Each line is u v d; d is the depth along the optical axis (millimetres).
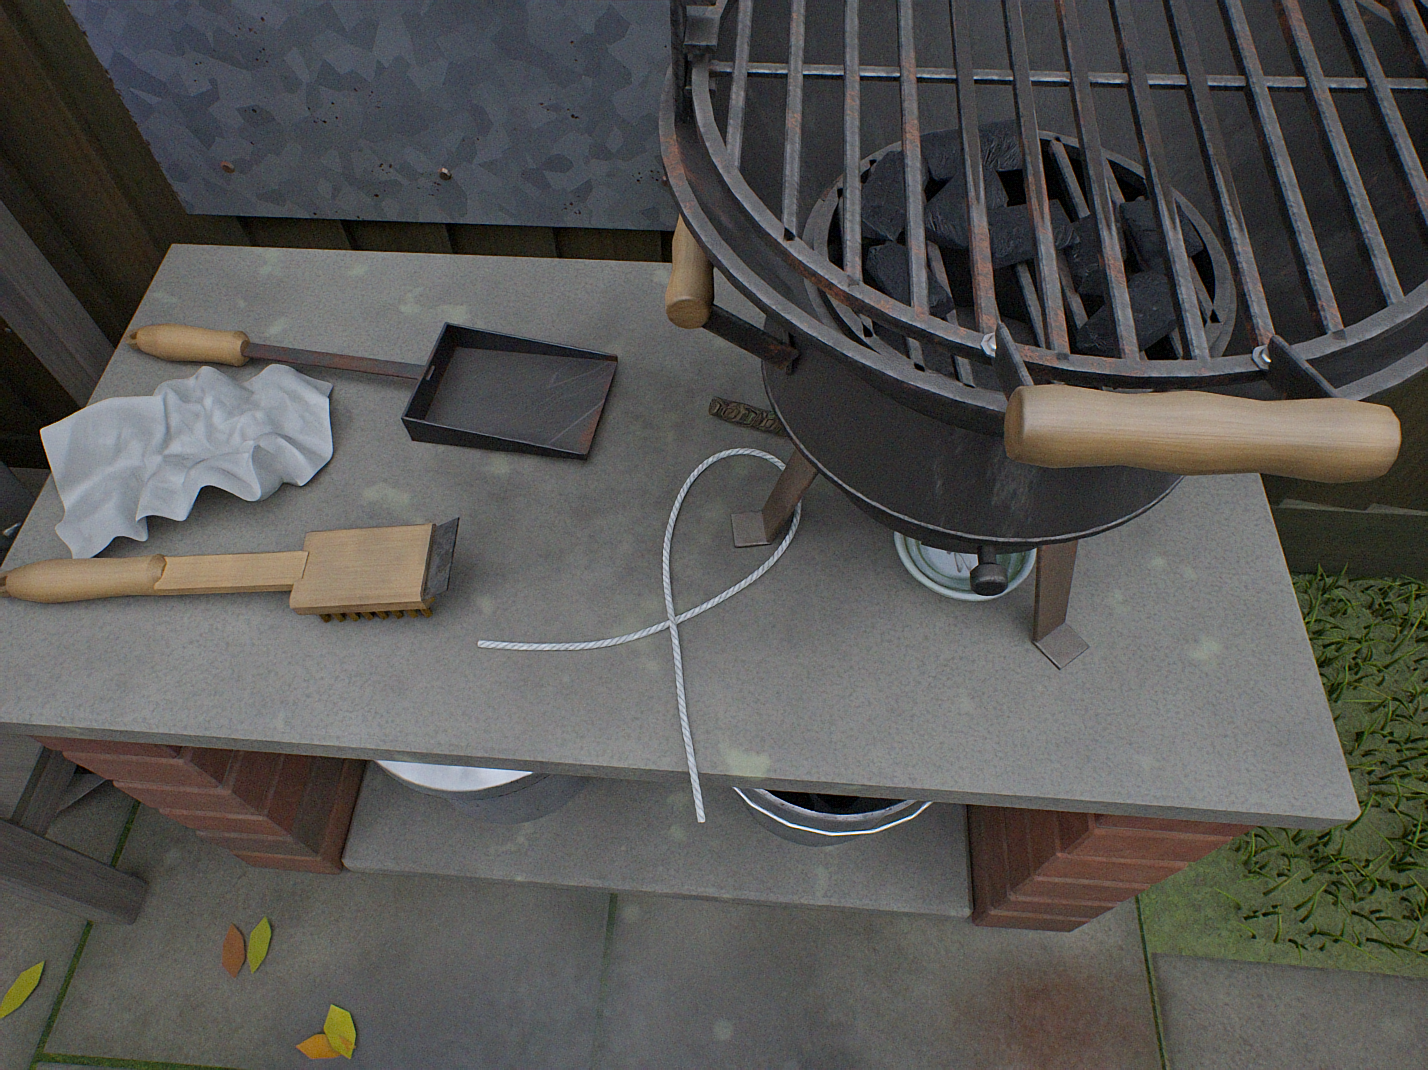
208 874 1063
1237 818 598
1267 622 643
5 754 889
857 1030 969
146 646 652
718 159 382
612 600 663
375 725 619
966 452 457
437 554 634
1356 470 271
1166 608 650
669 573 670
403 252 897
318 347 793
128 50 713
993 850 948
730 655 639
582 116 729
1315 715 608
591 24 667
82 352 903
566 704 624
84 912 981
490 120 738
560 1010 983
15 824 859
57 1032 984
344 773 1045
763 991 989
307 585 633
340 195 811
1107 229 359
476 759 620
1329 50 467
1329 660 1156
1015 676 627
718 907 1034
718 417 746
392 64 705
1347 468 271
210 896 1051
